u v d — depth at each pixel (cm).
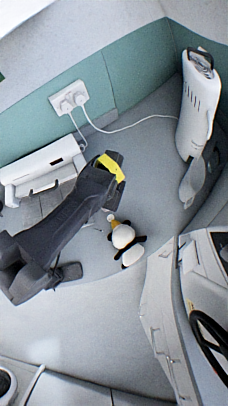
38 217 51.6
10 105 54.2
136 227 25.6
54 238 14.9
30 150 71.0
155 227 19.2
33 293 11.5
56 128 61.1
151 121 39.9
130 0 18.8
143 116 44.1
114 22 28.7
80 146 61.8
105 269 23.3
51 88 48.4
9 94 51.0
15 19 11.2
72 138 52.6
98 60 39.3
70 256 35.3
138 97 46.8
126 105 50.6
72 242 38.6
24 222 54.0
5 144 68.1
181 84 26.2
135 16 23.3
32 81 47.3
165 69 32.7
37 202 56.6
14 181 64.3
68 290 62.4
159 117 36.9
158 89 40.9
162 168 28.2
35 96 50.8
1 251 14.8
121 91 46.3
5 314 64.4
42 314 50.0
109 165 26.0
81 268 28.9
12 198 59.6
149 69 36.4
